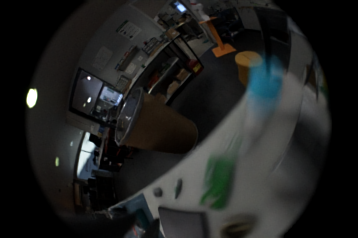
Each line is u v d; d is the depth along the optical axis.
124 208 0.291
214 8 0.802
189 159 0.207
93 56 0.788
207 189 0.148
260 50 0.803
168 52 1.468
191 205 0.152
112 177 2.970
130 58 1.227
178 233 0.109
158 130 0.718
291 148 0.061
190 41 2.674
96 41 0.629
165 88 1.773
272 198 0.055
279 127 0.096
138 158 1.979
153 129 0.682
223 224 0.075
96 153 2.048
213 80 1.343
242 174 0.121
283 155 0.072
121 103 4.556
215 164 0.161
